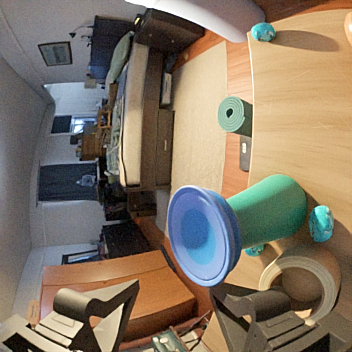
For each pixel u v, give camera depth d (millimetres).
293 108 139
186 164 1687
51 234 2942
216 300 91
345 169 94
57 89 4065
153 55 1474
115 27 1205
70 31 1074
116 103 2110
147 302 1460
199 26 1106
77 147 3806
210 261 91
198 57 1312
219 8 524
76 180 3671
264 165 188
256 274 198
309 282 121
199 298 1606
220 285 91
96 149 3742
